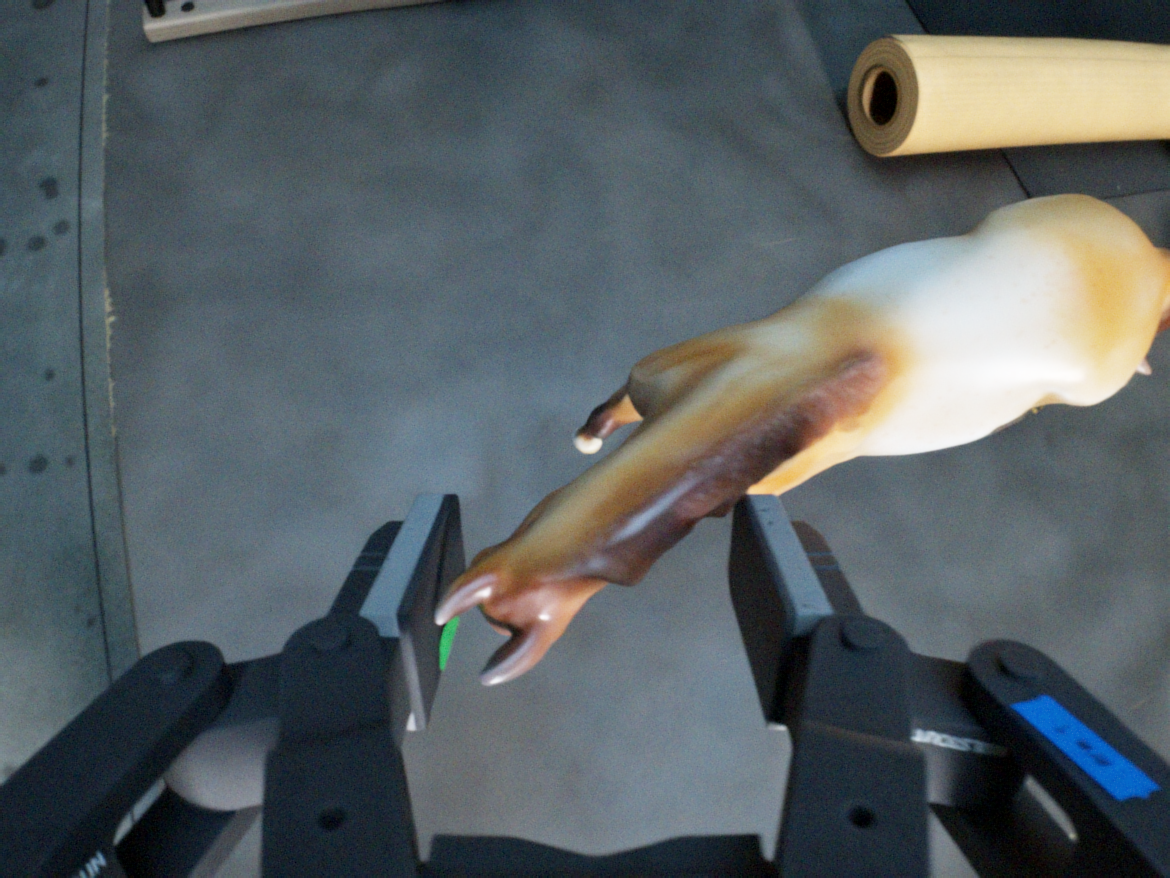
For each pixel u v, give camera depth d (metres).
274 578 0.290
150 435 0.300
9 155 1.273
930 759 0.080
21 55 1.358
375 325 0.336
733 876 0.057
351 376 0.325
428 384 0.330
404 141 0.375
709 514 0.109
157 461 0.297
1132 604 0.353
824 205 0.408
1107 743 0.066
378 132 0.374
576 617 0.305
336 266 0.343
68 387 1.144
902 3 0.494
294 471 0.306
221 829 0.078
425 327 0.340
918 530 0.346
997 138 0.406
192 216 0.340
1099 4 0.551
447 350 0.337
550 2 0.430
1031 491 0.365
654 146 0.401
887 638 0.084
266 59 0.380
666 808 0.284
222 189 0.347
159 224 0.335
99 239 1.245
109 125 0.350
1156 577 0.361
